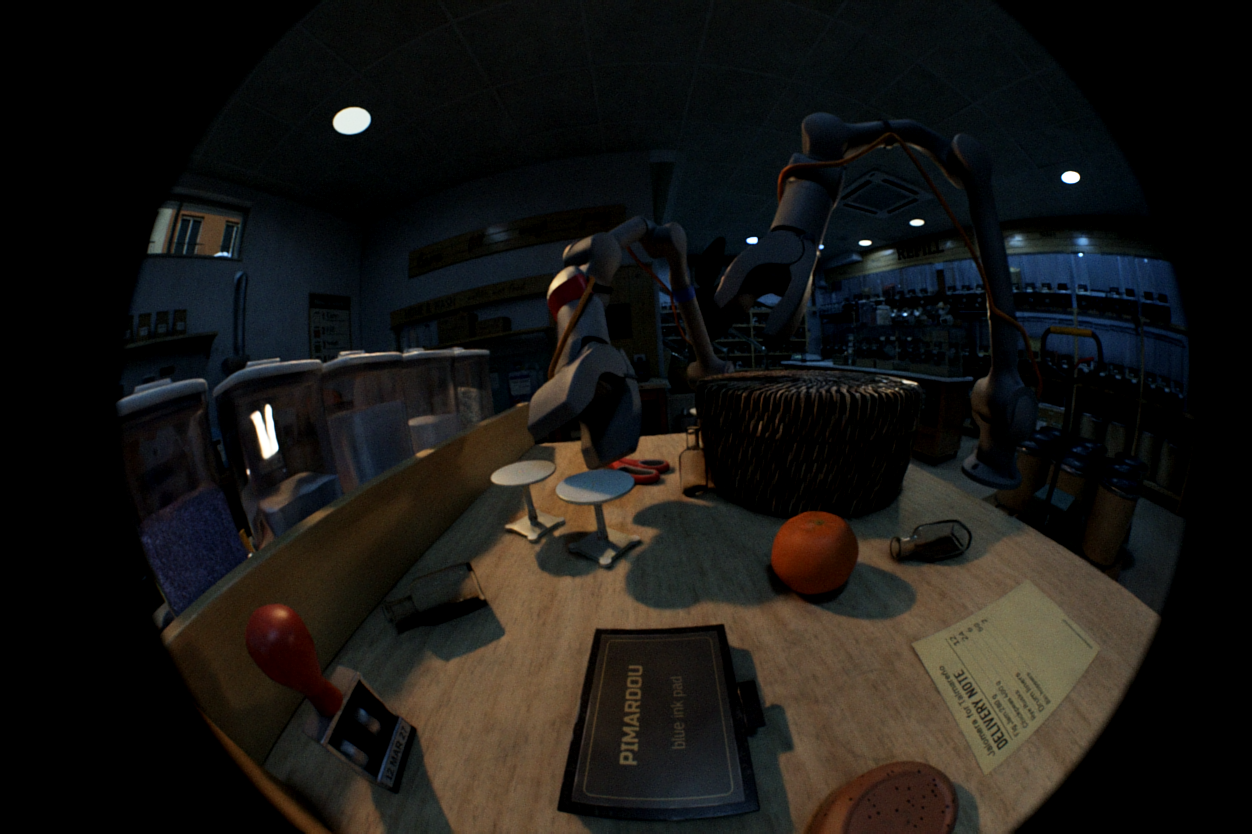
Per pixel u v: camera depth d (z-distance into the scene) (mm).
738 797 55
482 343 2209
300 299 1235
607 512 334
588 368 286
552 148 1739
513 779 66
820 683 113
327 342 1625
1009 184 970
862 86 859
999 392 234
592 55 859
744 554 243
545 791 63
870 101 968
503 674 129
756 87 1132
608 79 1082
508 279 2116
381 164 1144
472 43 532
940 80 479
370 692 63
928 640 110
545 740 92
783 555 185
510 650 149
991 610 102
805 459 261
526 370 2260
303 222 1020
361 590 145
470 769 64
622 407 338
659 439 609
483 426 410
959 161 173
